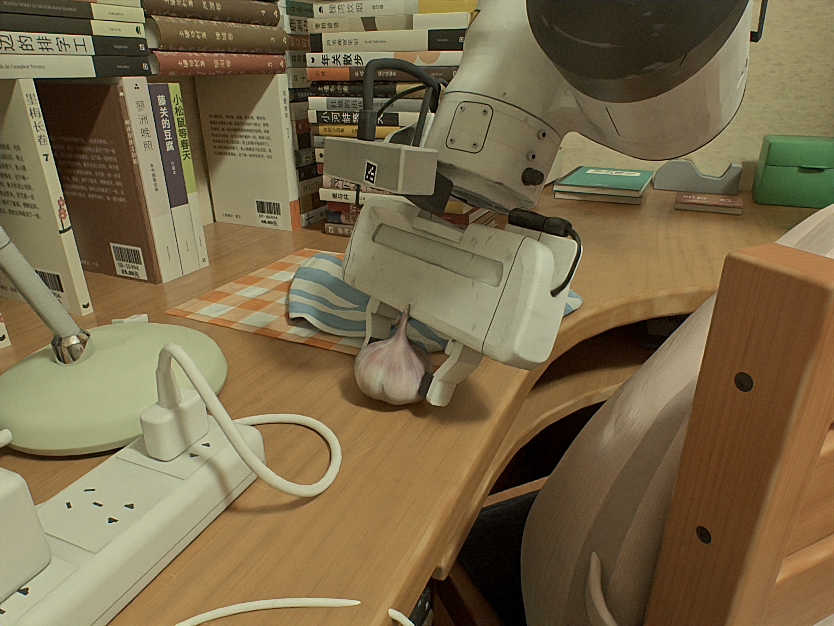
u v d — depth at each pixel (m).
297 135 0.792
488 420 0.380
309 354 0.468
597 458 0.391
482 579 0.636
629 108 0.294
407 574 0.268
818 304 0.227
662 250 0.729
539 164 0.363
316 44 0.695
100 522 0.251
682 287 0.610
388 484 0.321
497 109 0.347
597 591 0.366
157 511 0.259
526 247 0.326
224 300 0.575
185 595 0.254
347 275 0.454
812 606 0.378
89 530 0.246
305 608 0.248
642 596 0.371
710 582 0.303
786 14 0.973
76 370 0.357
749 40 0.309
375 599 0.252
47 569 0.227
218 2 0.628
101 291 0.603
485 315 0.336
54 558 0.232
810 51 0.978
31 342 0.491
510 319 0.322
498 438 0.388
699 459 0.296
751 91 1.034
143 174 0.578
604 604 0.364
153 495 0.266
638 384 0.388
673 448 0.349
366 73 0.333
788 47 0.988
